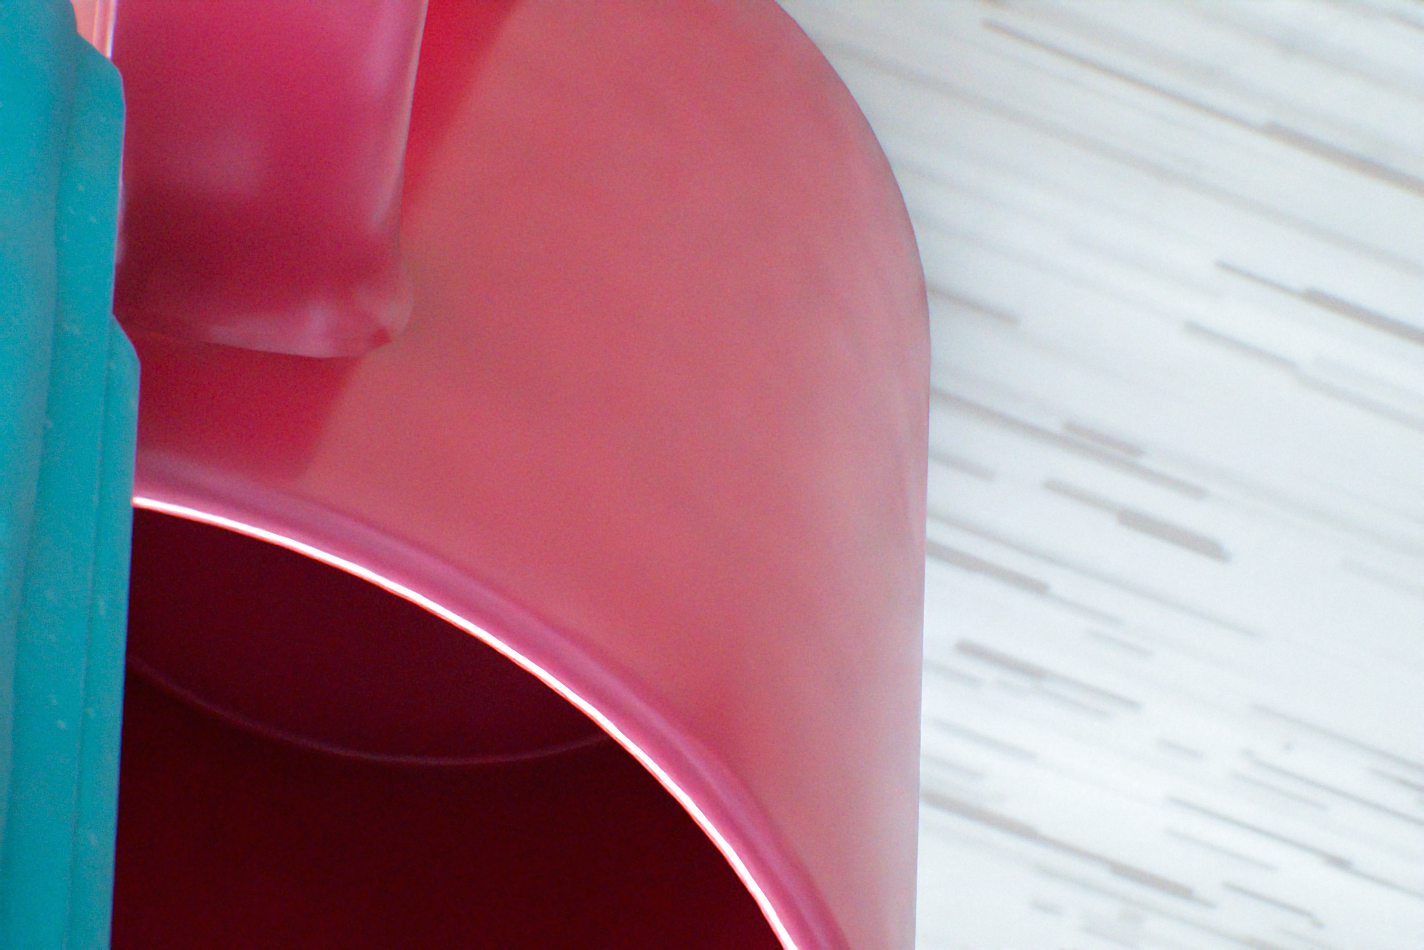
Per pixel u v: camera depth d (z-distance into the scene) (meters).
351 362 0.134
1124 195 0.216
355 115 0.128
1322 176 0.214
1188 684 0.235
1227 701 0.235
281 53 0.126
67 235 0.105
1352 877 0.242
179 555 0.233
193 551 0.232
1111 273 0.219
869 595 0.160
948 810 0.242
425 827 0.233
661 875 0.215
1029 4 0.210
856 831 0.140
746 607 0.140
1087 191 0.216
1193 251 0.218
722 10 0.199
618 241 0.159
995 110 0.214
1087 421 0.225
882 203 0.206
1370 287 0.218
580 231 0.157
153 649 0.238
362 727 0.239
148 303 0.132
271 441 0.126
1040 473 0.227
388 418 0.131
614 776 0.233
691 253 0.164
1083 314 0.221
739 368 0.158
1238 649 0.233
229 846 0.227
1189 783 0.239
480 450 0.132
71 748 0.085
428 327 0.140
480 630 0.124
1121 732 0.237
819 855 0.132
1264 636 0.232
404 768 0.241
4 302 0.096
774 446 0.156
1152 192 0.216
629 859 0.220
